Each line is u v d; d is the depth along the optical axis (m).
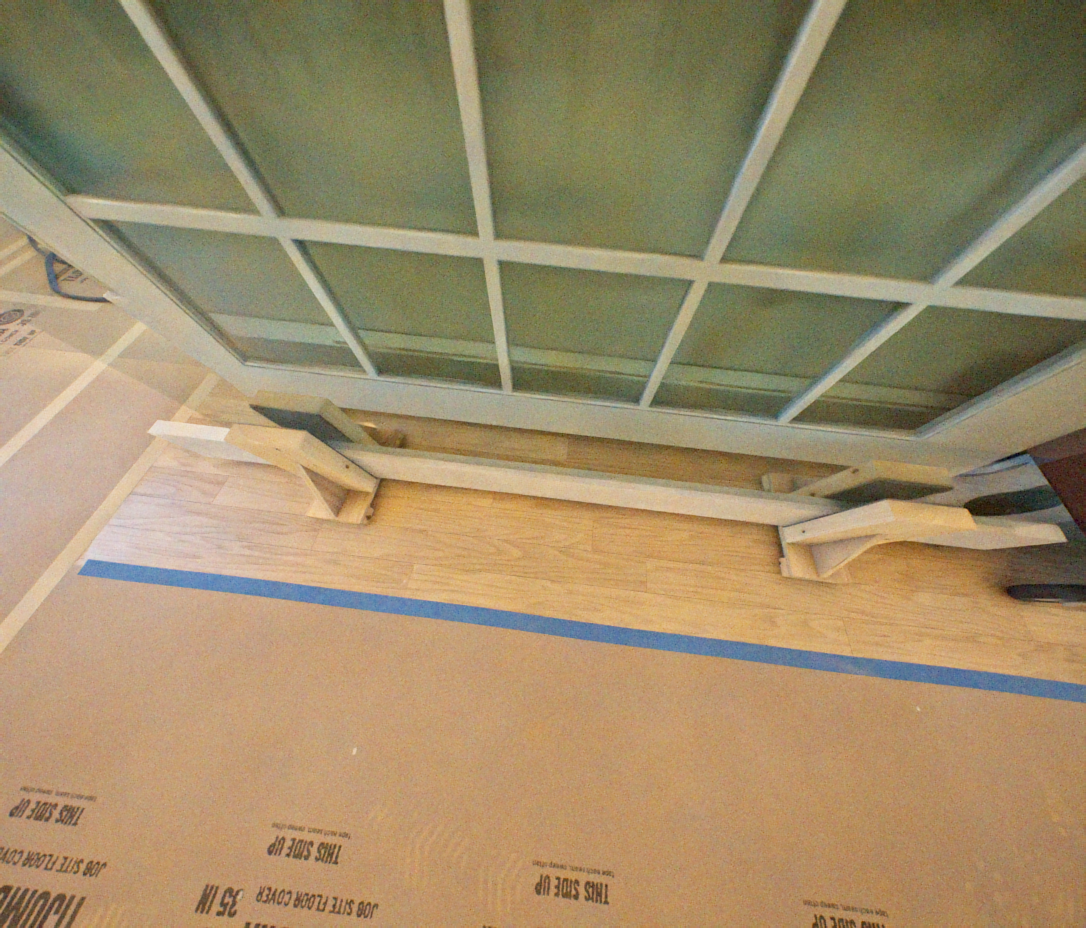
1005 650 0.579
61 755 0.469
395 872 0.427
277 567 0.601
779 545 0.655
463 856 0.436
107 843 0.430
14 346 0.830
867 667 0.558
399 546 0.627
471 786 0.469
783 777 0.486
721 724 0.514
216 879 0.419
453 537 0.639
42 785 0.454
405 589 0.591
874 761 0.499
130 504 0.647
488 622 0.570
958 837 0.462
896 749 0.507
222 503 0.655
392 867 0.429
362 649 0.544
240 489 0.670
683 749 0.497
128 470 0.681
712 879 0.434
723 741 0.504
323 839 0.439
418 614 0.572
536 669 0.540
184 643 0.539
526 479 0.558
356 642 0.549
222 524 0.635
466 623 0.568
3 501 0.641
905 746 0.509
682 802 0.469
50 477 0.668
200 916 0.404
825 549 0.590
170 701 0.503
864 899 0.431
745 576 0.624
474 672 0.535
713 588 0.611
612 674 0.540
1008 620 0.603
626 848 0.445
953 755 0.506
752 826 0.460
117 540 0.614
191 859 0.426
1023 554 0.664
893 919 0.423
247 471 0.690
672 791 0.474
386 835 0.443
